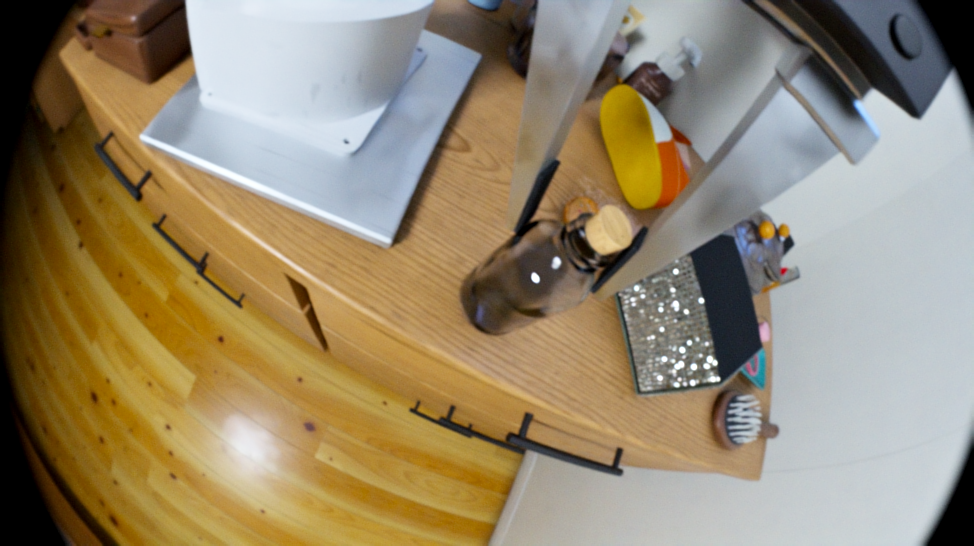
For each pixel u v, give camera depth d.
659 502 0.477
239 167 0.132
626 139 0.268
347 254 0.160
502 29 0.300
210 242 0.272
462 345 0.173
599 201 0.251
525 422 0.274
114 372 0.423
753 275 0.253
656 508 0.473
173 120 0.113
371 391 0.829
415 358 0.252
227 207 0.133
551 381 0.190
